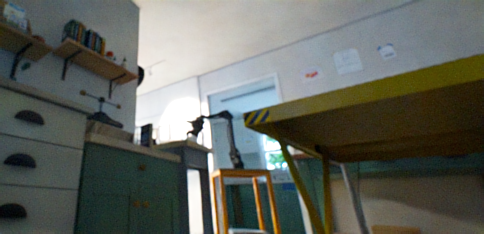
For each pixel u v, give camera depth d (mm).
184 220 1663
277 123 560
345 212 2432
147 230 1248
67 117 965
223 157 6125
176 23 2990
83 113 1034
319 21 2894
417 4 2553
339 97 450
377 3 2620
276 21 2913
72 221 873
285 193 4510
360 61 2728
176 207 1451
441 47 2339
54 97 923
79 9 2073
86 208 1020
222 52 3526
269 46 3367
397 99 485
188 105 4076
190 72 4079
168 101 4404
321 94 473
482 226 1892
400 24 2595
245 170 2151
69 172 912
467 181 2003
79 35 1723
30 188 797
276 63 3351
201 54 3587
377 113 557
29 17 1703
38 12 1767
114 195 1152
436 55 2345
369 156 920
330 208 648
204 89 4011
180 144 1863
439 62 2317
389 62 2560
